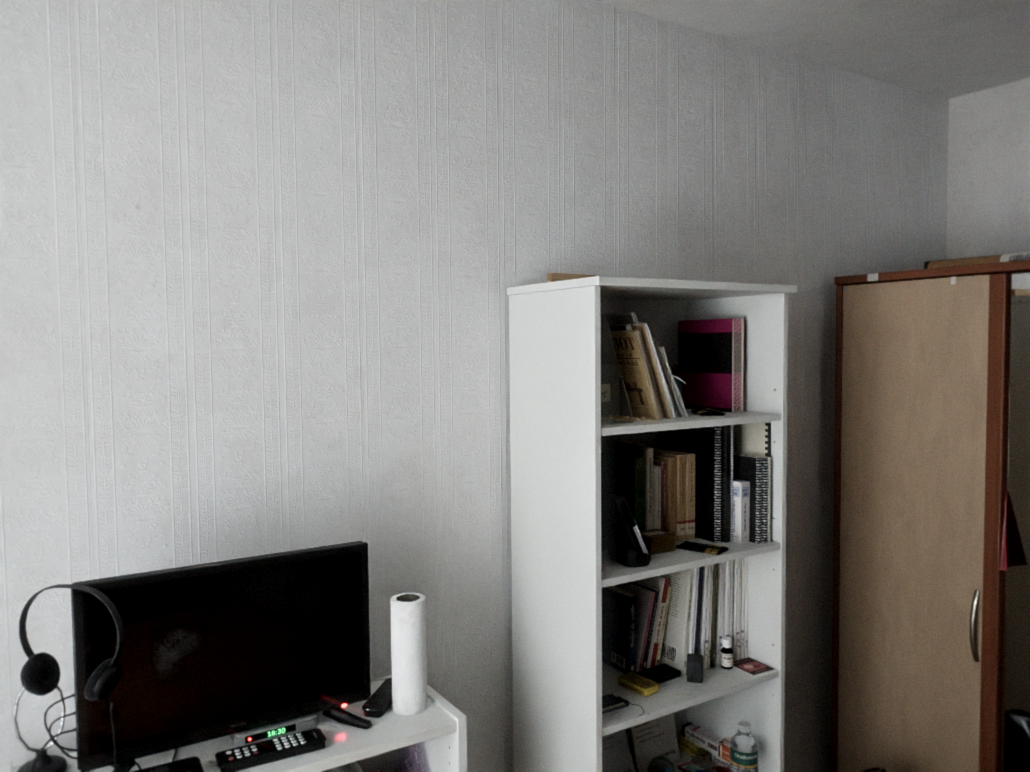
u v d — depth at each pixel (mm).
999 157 2713
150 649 1324
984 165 2755
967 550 2159
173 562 1535
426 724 1509
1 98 1360
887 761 2383
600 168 2041
